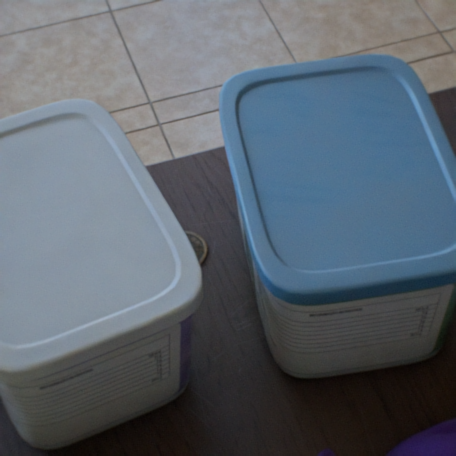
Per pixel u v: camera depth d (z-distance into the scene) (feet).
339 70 2.349
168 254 2.020
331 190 2.117
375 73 2.345
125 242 2.043
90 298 1.956
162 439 2.145
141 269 1.998
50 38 7.145
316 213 2.078
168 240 2.040
